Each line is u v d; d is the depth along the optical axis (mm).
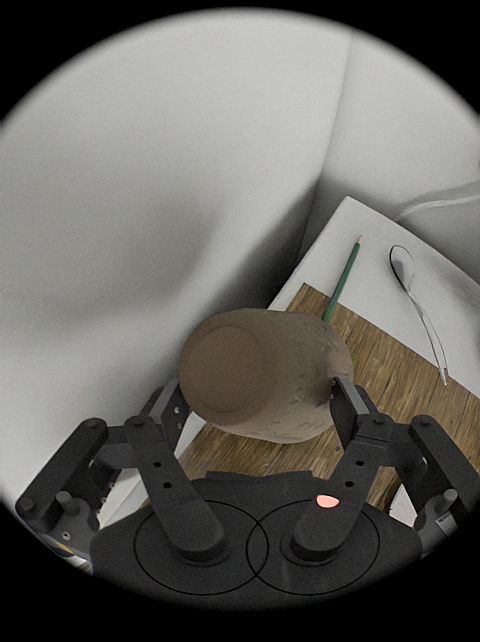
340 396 118
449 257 381
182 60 87
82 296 136
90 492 69
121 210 128
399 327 280
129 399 261
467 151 220
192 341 128
